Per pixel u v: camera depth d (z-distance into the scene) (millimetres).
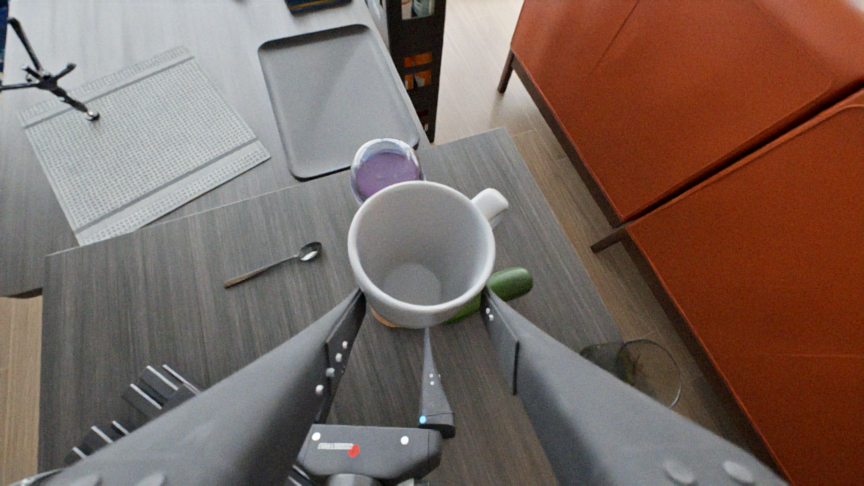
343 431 258
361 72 735
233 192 624
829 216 655
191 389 346
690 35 784
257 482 62
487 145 548
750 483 52
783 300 782
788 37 623
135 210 594
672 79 858
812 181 661
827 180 640
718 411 1241
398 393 399
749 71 699
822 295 707
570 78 1207
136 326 406
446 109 1697
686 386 1267
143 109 676
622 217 1190
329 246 463
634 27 908
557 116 1347
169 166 632
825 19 582
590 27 1047
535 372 93
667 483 52
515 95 1767
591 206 1540
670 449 59
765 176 734
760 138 722
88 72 705
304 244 461
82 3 779
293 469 350
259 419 68
